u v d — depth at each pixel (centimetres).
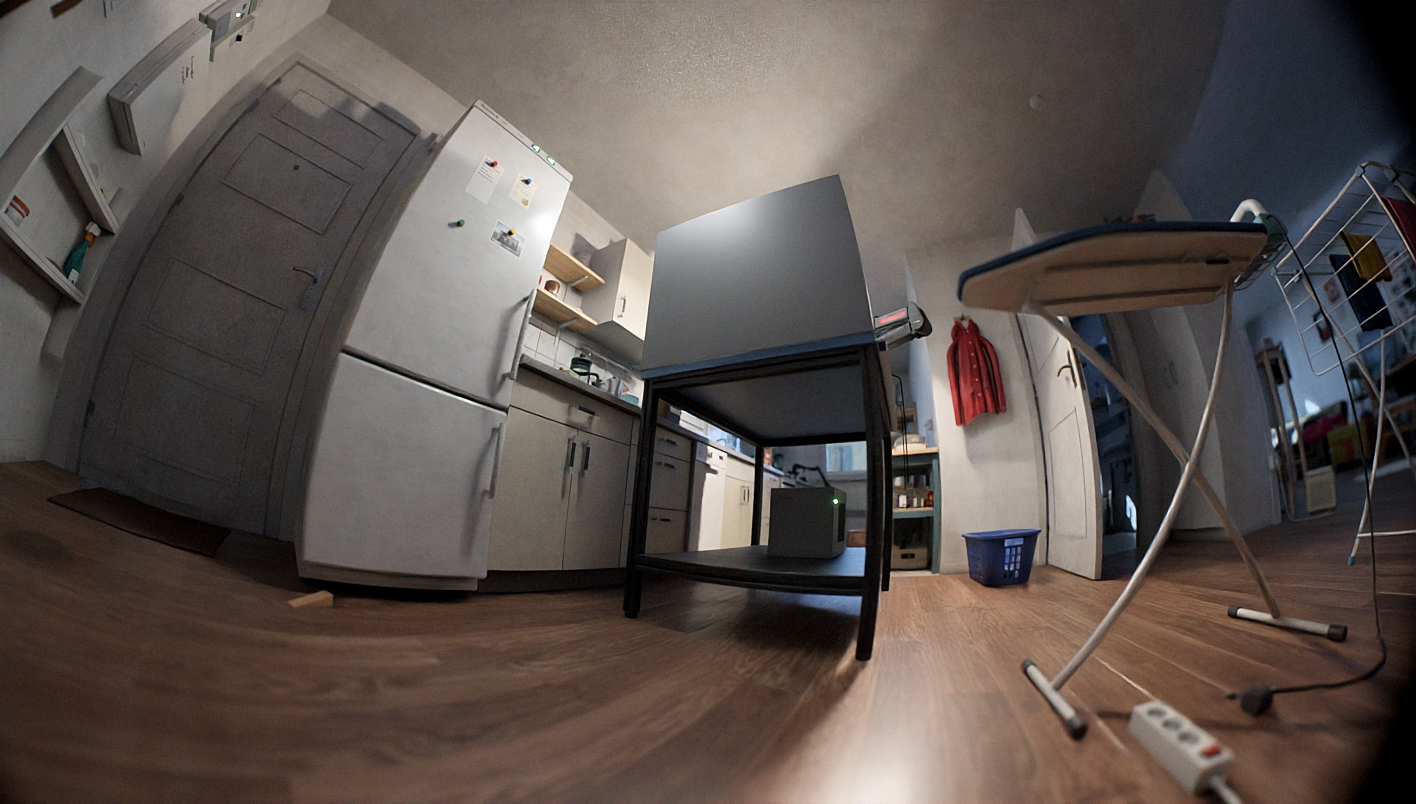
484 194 114.6
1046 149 123.9
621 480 179.3
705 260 142.8
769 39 127.0
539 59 142.4
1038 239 190.3
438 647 61.8
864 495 477.7
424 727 32.8
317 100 89.5
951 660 61.9
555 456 147.4
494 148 117.2
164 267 45.4
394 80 122.9
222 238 67.2
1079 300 49.6
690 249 149.5
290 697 23.2
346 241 119.0
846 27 110.0
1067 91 80.8
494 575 121.0
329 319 114.6
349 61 96.3
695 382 130.6
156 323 45.4
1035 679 36.3
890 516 172.1
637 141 202.3
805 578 90.7
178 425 55.0
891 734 38.4
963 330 212.4
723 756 39.1
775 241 126.3
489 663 61.7
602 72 153.8
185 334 57.7
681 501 221.7
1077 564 101.5
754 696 60.4
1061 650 43.9
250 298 82.5
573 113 180.8
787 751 39.3
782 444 220.4
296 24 57.2
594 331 240.4
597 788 29.8
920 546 255.7
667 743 42.7
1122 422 186.4
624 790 30.1
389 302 86.9
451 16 105.2
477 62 137.5
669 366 138.0
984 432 196.4
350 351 77.5
